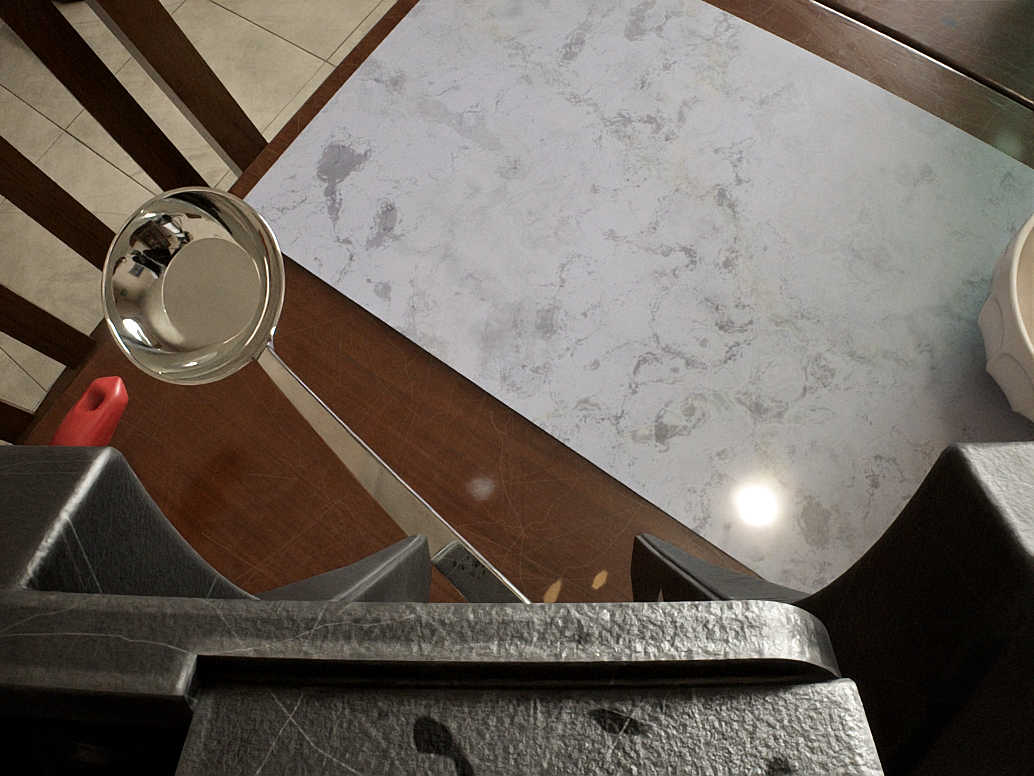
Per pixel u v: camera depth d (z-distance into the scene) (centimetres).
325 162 45.2
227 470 40.4
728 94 43.4
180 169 62.5
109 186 141.2
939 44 43.0
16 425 62.5
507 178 43.4
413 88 46.0
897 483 36.0
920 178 40.5
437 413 40.0
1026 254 34.7
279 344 42.2
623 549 36.9
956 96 41.9
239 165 64.3
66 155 145.0
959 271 38.7
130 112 56.1
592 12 46.2
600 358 39.6
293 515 39.3
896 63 43.0
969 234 39.2
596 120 43.8
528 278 41.4
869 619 5.4
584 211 42.2
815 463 36.8
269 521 39.3
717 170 42.0
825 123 42.1
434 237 42.8
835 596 6.0
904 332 38.1
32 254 139.0
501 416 39.5
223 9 151.1
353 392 40.9
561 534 37.4
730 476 37.1
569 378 39.5
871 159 41.1
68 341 62.6
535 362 40.0
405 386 40.6
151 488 40.6
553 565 37.0
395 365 41.0
